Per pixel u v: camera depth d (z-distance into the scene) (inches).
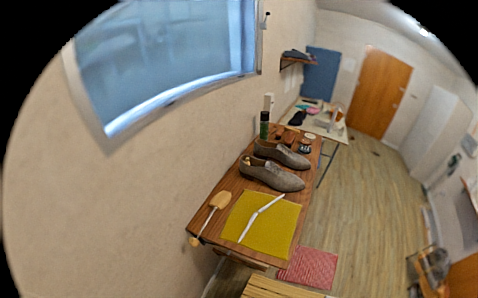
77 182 5.60
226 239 20.53
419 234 50.13
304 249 49.96
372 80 62.28
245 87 20.74
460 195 32.89
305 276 44.66
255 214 22.35
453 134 30.70
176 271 22.17
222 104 17.93
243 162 24.35
